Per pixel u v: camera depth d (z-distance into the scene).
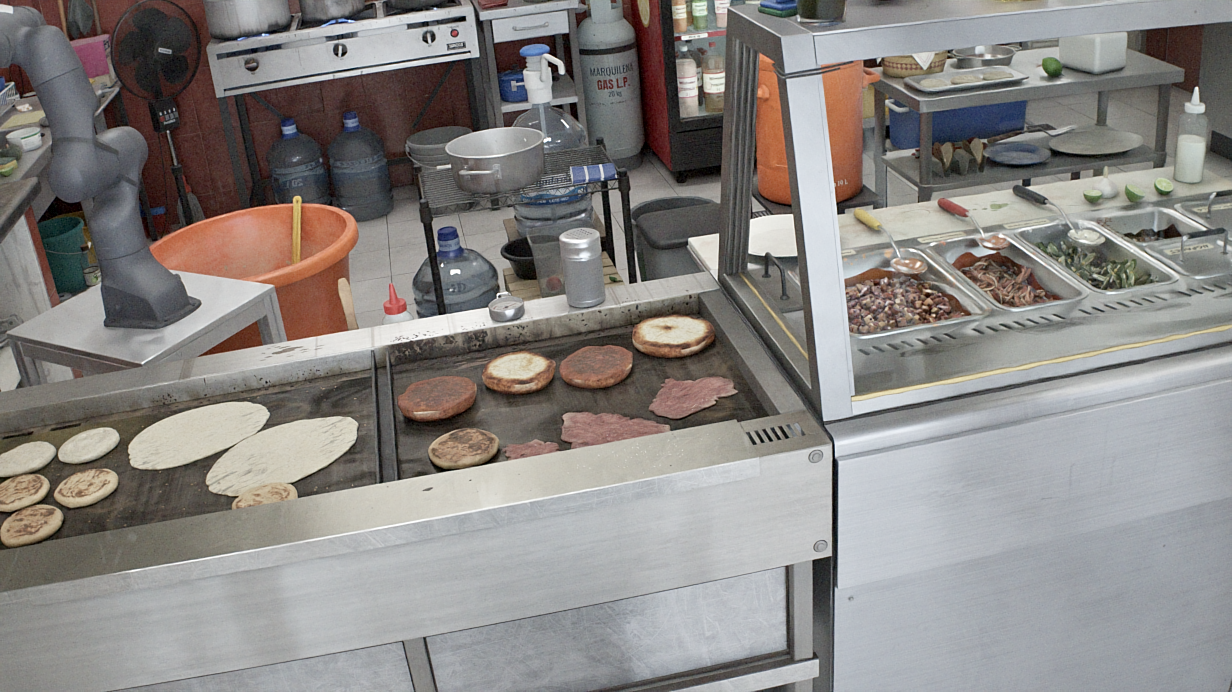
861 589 1.745
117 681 1.531
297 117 5.587
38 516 1.625
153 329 2.389
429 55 5.001
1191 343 1.727
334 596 1.537
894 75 3.520
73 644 1.492
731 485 1.582
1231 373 1.703
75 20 5.087
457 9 4.938
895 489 1.648
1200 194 2.303
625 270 4.596
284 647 1.557
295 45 4.888
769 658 1.787
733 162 1.898
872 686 1.841
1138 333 1.793
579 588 1.608
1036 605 1.838
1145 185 2.372
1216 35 4.952
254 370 1.962
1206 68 5.071
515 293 3.618
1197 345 1.729
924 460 1.636
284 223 3.330
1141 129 5.655
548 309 2.053
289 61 4.893
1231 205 2.238
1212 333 1.730
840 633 1.776
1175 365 1.692
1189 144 2.324
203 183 5.630
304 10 5.003
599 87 5.478
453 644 1.659
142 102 5.402
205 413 1.889
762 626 1.756
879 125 3.691
